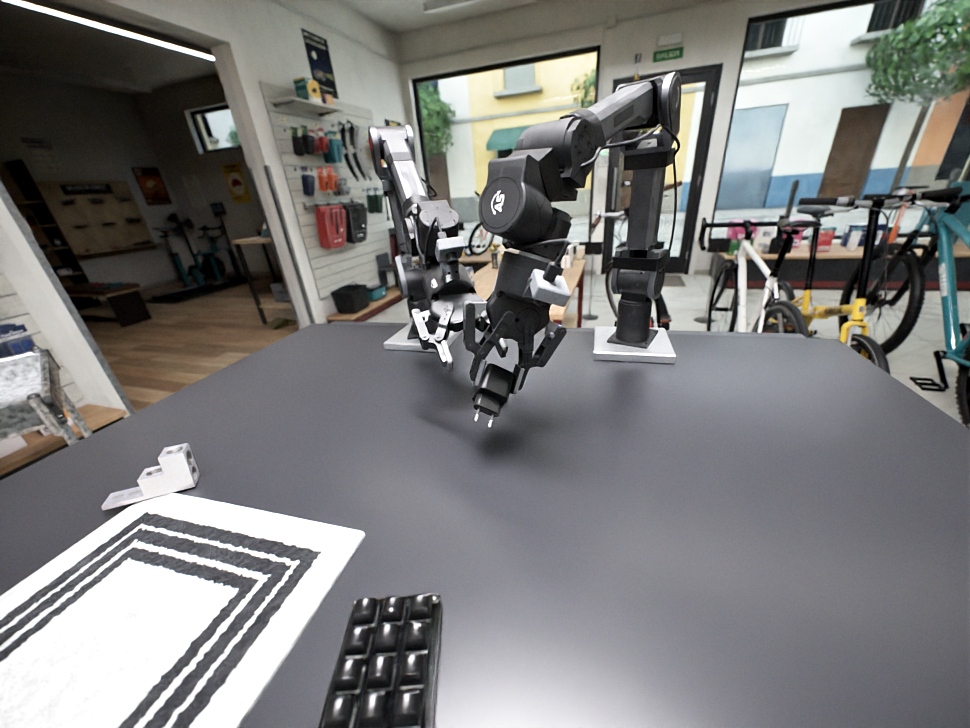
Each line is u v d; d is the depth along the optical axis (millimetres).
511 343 842
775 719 241
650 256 675
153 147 6446
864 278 1707
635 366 699
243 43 2818
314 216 3579
